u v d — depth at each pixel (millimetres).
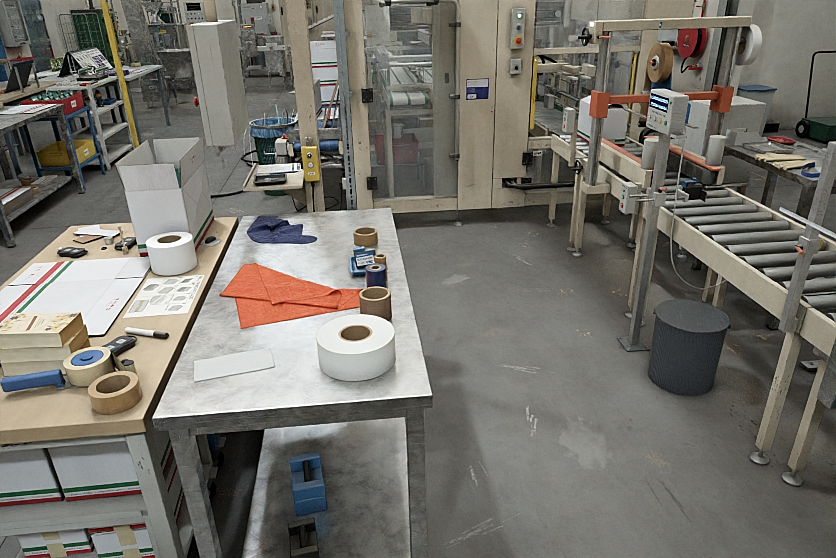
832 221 4775
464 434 2597
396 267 2114
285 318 1799
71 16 13321
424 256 4347
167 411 1411
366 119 4436
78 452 1628
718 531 2105
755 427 2592
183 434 1452
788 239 2677
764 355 3089
